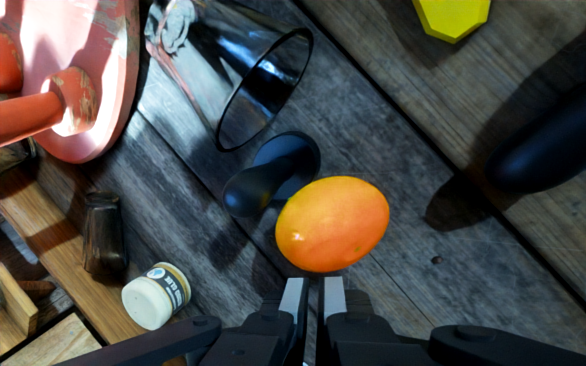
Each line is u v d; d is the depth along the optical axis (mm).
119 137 405
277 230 256
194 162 345
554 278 202
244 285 391
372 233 216
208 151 325
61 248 599
